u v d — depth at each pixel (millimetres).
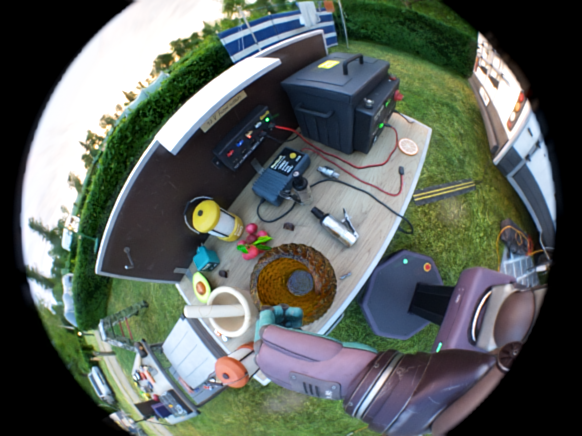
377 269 775
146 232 323
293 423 636
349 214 429
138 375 390
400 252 766
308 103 379
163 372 419
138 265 331
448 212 918
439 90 1278
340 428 505
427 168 1071
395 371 50
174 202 361
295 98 387
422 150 418
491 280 136
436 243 894
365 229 404
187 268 513
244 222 509
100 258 212
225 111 332
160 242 374
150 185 283
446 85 1281
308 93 338
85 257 1183
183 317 551
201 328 569
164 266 419
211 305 332
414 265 714
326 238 426
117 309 1647
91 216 1178
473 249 746
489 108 423
